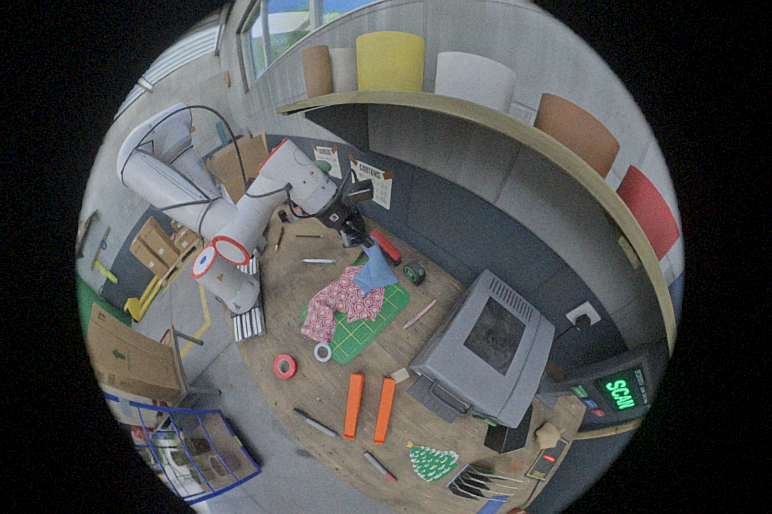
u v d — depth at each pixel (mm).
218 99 992
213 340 1102
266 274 578
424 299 527
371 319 484
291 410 334
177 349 654
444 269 589
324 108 278
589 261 179
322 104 179
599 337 181
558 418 223
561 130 65
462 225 421
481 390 227
